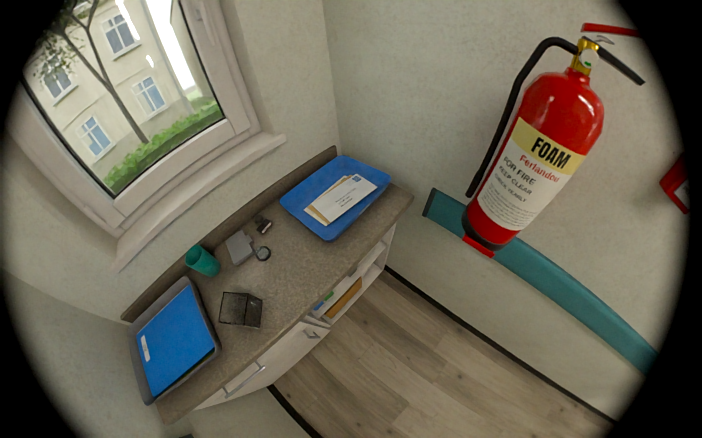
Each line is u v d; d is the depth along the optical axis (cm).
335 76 55.3
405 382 84.5
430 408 70.3
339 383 88.8
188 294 42.5
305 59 45.9
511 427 44.2
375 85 48.1
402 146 57.1
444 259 76.7
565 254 30.3
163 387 24.0
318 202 62.5
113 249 30.7
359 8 32.2
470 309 83.2
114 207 30.0
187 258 43.6
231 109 45.5
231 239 55.6
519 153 21.1
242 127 51.4
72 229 17.8
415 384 82.6
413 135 51.2
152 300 41.7
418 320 109.5
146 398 19.9
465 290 77.5
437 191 56.9
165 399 23.3
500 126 24.1
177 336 34.2
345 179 69.0
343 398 82.2
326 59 50.6
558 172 16.7
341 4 33.6
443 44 27.8
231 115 46.6
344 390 85.6
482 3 16.2
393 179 70.5
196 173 48.1
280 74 43.9
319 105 60.4
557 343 41.0
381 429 66.2
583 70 8.3
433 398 74.2
